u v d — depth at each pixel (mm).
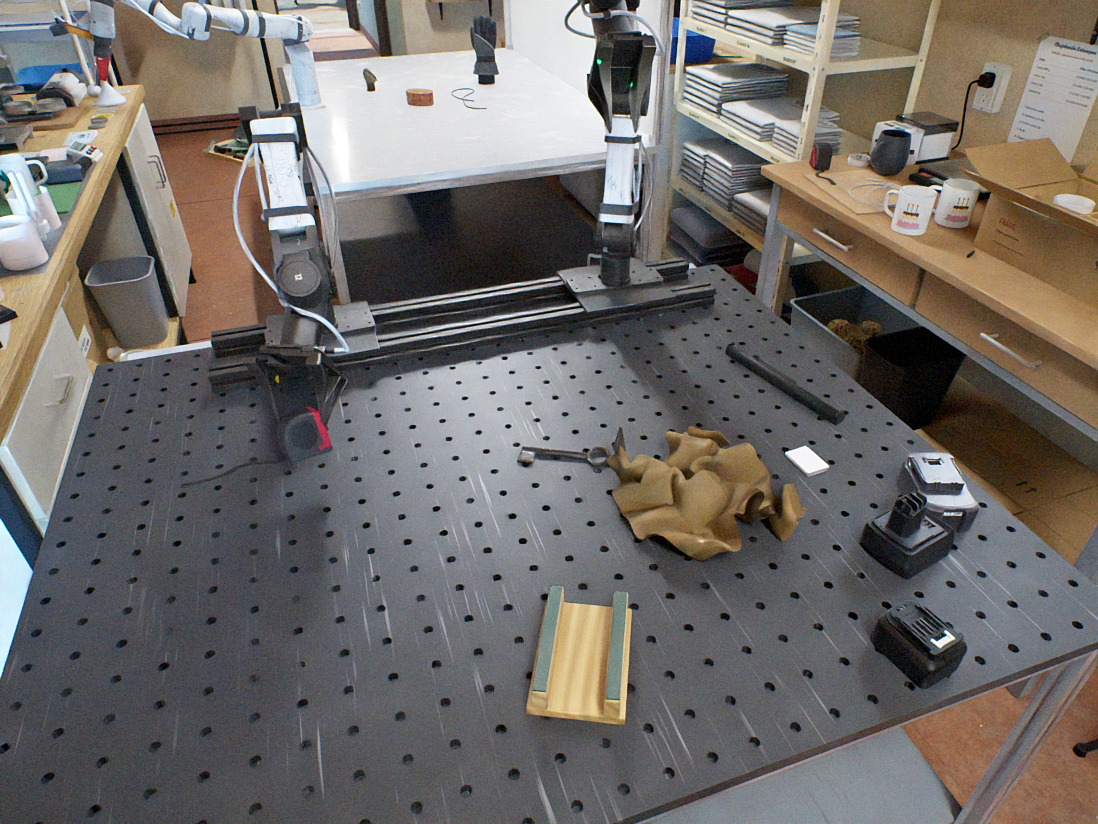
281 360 1079
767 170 2157
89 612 943
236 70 5367
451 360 1423
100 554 1023
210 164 4814
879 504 1099
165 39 5122
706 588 986
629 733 809
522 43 3907
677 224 3264
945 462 1091
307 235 1107
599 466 1166
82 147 2192
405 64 3767
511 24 4017
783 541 1039
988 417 2160
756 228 2735
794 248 2636
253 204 4238
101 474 1158
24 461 1269
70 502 1107
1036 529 1795
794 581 981
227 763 783
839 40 2236
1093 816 1497
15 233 1556
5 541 1305
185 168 4751
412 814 741
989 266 1629
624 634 861
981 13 2129
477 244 3223
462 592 968
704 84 2864
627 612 926
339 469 1166
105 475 1156
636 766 780
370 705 837
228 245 3778
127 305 2587
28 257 1591
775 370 1371
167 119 5381
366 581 983
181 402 1314
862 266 1905
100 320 2820
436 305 1522
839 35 2230
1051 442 2154
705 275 1717
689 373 1385
